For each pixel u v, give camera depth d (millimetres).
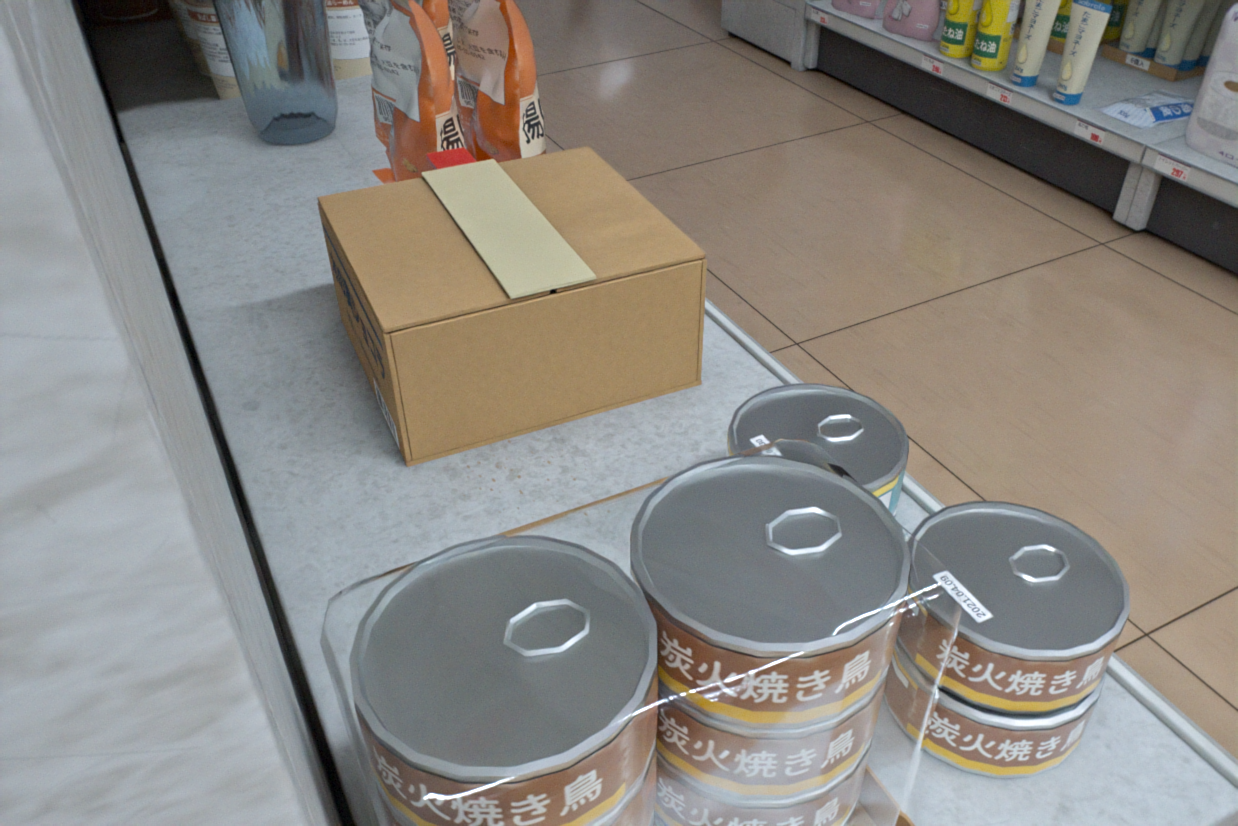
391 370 474
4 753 95
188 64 1151
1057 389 1345
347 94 929
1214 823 354
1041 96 1763
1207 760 373
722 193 1832
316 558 460
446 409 500
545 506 485
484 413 511
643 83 2282
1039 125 1794
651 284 509
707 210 1780
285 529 475
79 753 99
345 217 550
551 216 548
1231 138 1486
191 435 178
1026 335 1448
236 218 732
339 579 449
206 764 108
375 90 704
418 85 642
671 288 516
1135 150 1606
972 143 1948
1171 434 1267
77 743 98
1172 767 370
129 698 98
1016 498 1181
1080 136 1690
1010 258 1622
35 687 92
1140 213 1644
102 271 81
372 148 830
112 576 90
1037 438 1266
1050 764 367
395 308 475
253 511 486
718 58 2402
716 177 1885
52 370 77
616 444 522
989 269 1597
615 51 2458
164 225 725
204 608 96
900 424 449
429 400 493
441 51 642
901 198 1799
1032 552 371
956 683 353
